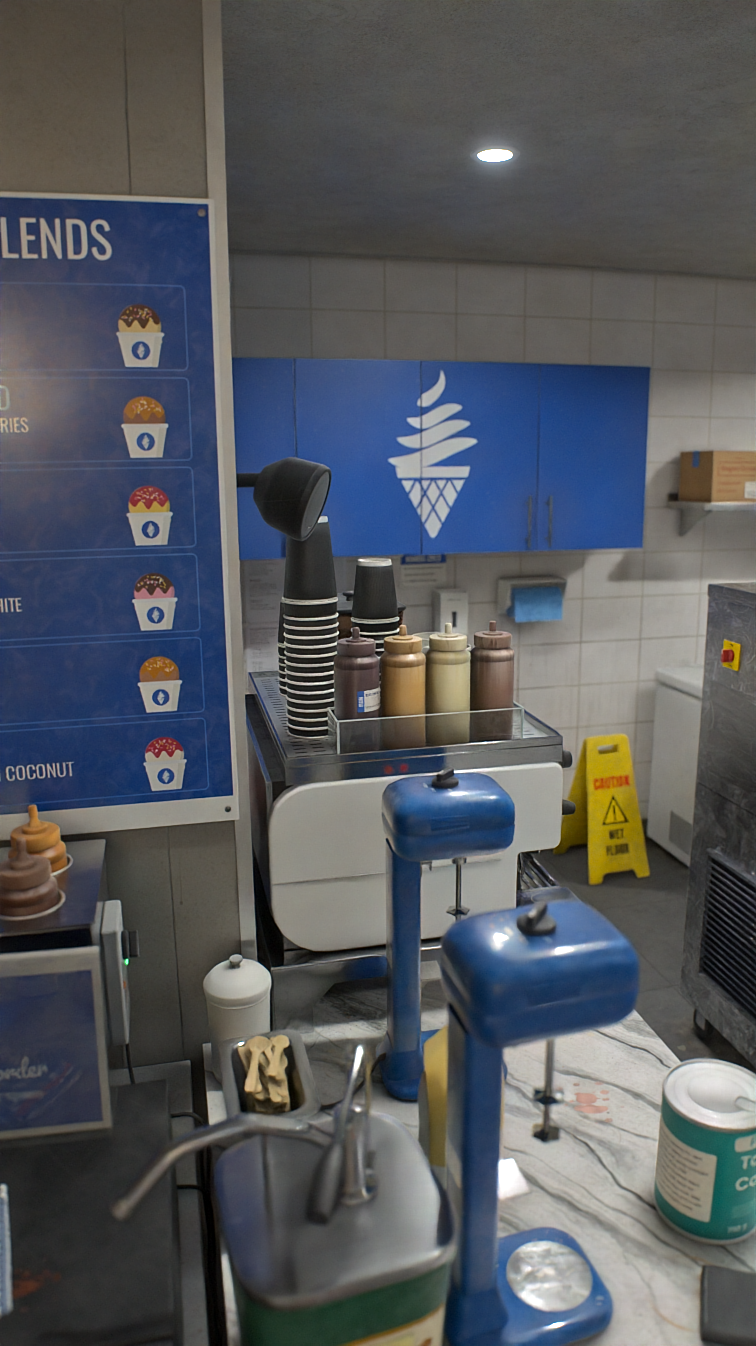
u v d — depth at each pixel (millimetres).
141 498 1223
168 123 1141
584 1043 1407
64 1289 788
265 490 1301
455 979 847
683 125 2192
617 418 3647
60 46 1093
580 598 4142
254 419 3318
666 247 3467
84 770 1281
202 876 1361
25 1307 769
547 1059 899
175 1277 851
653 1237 1038
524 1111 1257
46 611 1224
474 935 854
